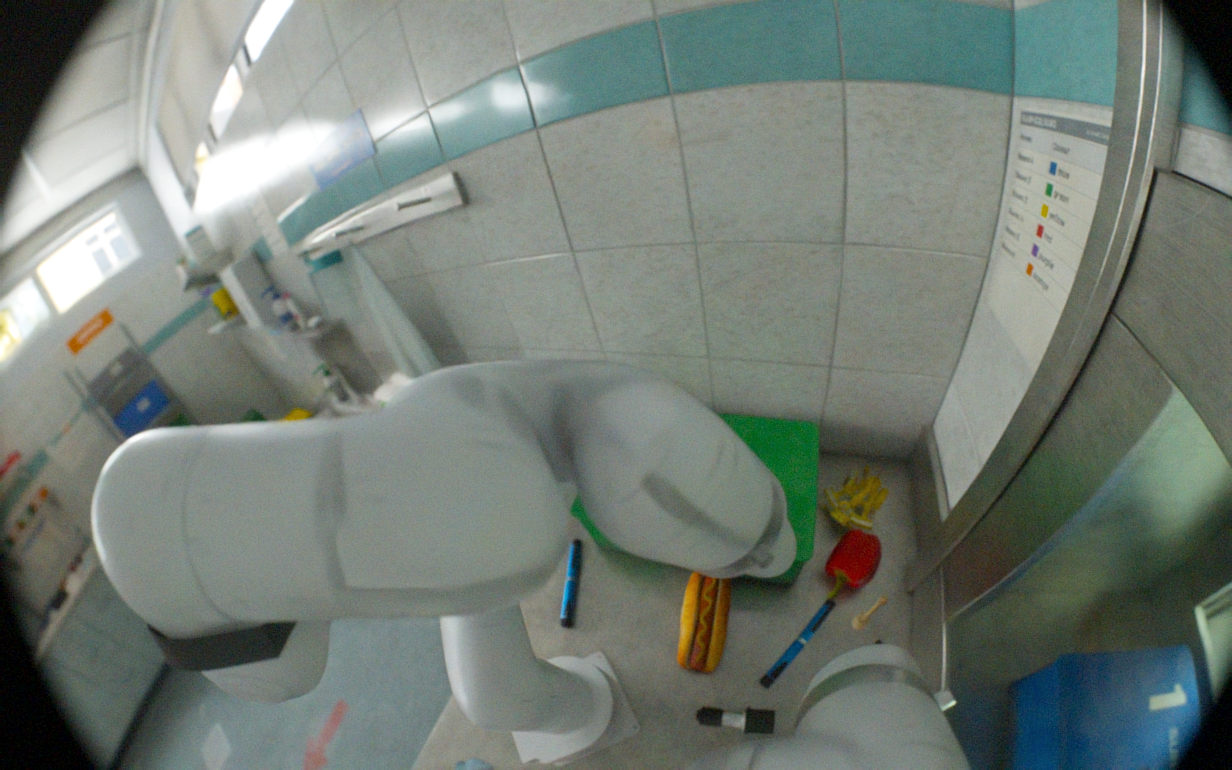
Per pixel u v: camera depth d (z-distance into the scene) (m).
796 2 0.249
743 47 0.304
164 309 1.431
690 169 0.427
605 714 0.346
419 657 1.247
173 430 0.079
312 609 0.086
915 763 0.065
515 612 0.300
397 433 0.112
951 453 0.438
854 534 0.464
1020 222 0.254
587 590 0.551
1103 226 0.119
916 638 0.361
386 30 0.372
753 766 0.097
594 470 0.152
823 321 0.498
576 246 0.565
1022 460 0.226
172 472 0.067
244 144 0.630
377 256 0.749
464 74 0.411
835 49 0.270
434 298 0.773
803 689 0.373
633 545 0.147
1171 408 0.082
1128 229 0.097
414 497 0.099
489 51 0.379
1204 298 0.053
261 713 0.953
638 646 0.469
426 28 0.364
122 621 0.786
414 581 0.096
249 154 0.652
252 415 2.040
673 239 0.502
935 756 0.065
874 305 0.450
